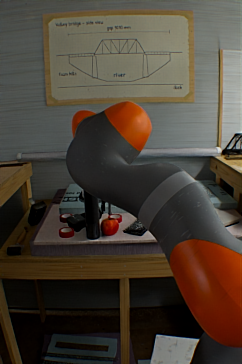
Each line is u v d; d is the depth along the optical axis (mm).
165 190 539
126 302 1162
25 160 1606
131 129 626
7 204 1756
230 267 426
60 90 1558
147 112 1597
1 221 1788
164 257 1078
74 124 1014
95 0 1422
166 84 1546
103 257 1089
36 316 1912
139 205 566
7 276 1108
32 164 1684
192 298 451
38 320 1874
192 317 1853
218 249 449
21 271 1100
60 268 1093
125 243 1087
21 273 1102
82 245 1089
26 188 1586
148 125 655
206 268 440
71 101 1576
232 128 1613
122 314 1180
